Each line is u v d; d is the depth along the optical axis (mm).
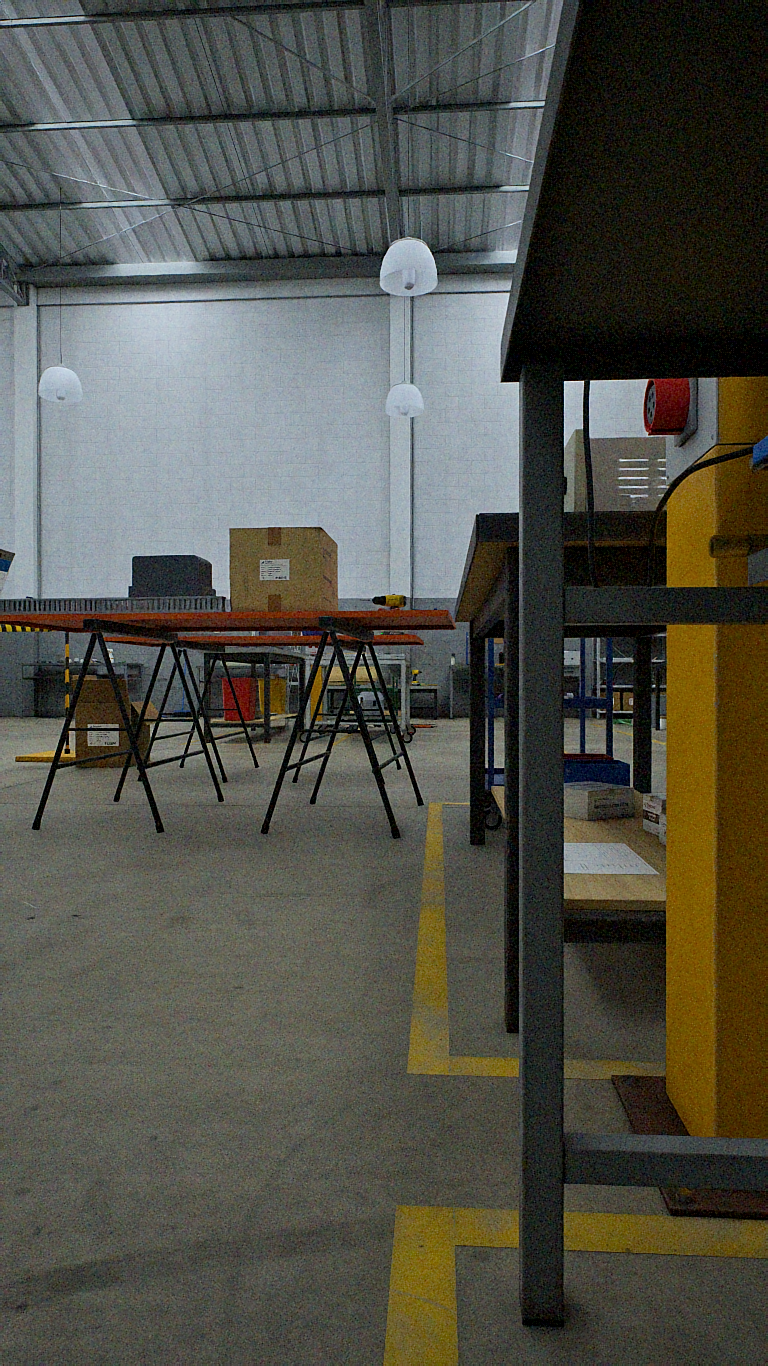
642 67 421
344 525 13441
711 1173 715
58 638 13760
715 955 918
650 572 1044
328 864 2562
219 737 4825
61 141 10945
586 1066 1212
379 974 1596
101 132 10824
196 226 12545
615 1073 1190
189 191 11868
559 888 720
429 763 5756
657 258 611
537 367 719
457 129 10714
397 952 1726
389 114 9652
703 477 956
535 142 10895
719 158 494
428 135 10796
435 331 13328
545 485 719
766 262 617
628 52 411
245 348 13529
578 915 1339
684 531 1029
